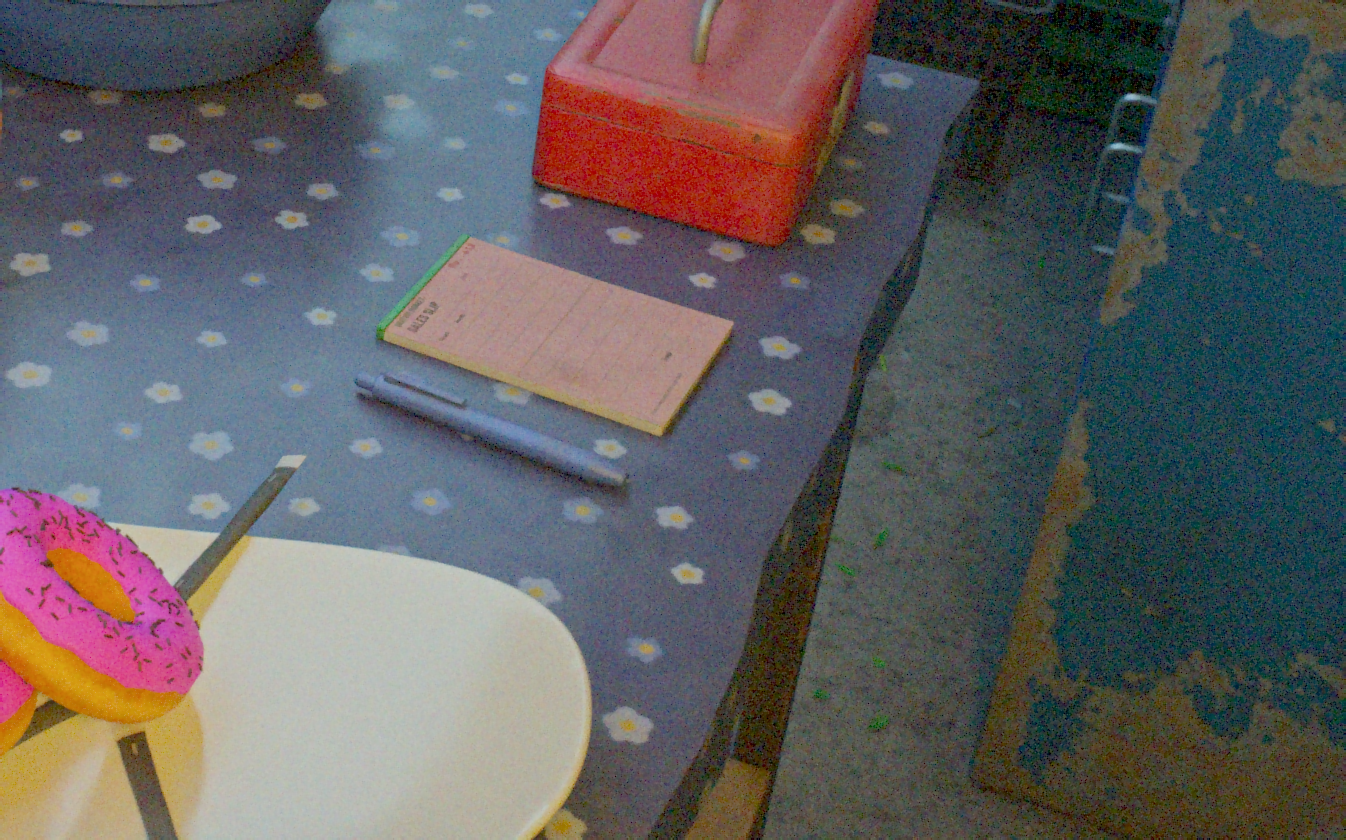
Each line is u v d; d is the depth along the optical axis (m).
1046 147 2.948
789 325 1.162
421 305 1.147
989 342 2.556
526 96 1.353
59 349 1.107
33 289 1.150
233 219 1.217
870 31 1.338
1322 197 1.630
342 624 0.927
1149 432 1.762
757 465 1.061
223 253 1.188
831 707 2.043
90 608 0.837
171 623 0.871
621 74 1.231
